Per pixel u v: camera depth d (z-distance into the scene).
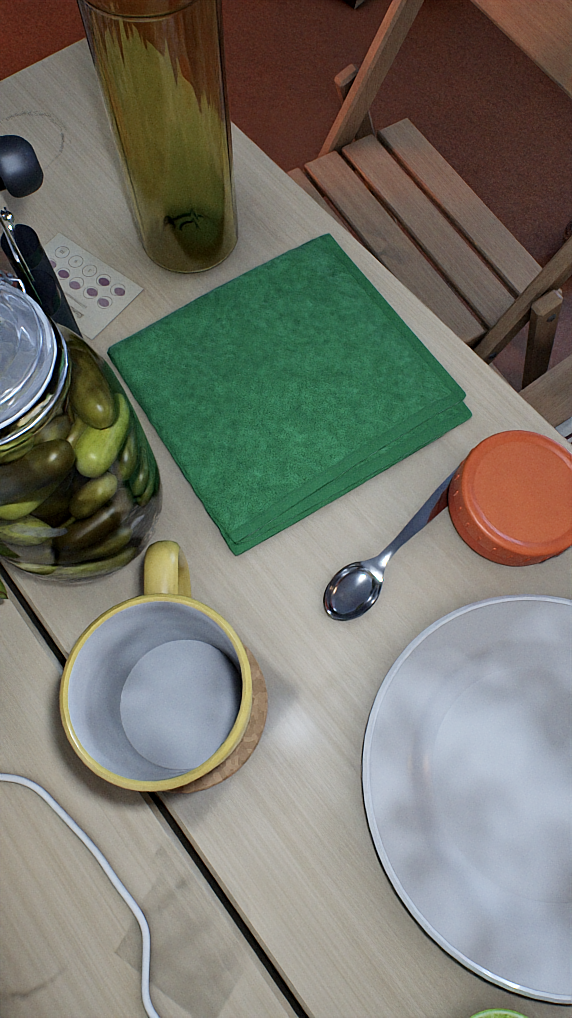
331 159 0.910
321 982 0.337
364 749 0.357
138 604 0.302
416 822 0.348
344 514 0.424
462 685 0.379
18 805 0.365
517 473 0.399
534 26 0.686
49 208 0.511
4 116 0.545
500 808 0.359
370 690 0.387
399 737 0.361
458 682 0.378
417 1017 0.332
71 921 0.346
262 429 0.435
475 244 0.861
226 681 0.377
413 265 0.848
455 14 1.670
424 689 0.371
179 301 0.481
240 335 0.460
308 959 0.340
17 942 0.343
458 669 0.377
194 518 0.423
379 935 0.344
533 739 0.371
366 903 0.349
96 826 0.361
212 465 0.426
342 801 0.366
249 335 0.460
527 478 0.399
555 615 0.383
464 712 0.376
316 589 0.407
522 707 0.377
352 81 0.865
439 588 0.408
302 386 0.446
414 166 0.905
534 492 0.396
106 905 0.348
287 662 0.392
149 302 0.481
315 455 0.429
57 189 0.518
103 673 0.335
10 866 0.355
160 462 0.437
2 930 0.345
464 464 0.399
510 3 0.698
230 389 0.445
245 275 0.477
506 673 0.384
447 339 0.470
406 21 0.802
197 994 0.335
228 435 0.433
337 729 0.379
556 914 0.339
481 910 0.334
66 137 0.537
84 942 0.343
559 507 0.394
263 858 0.356
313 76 1.595
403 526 0.422
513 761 0.367
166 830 0.361
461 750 0.369
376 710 0.362
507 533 0.387
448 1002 0.334
